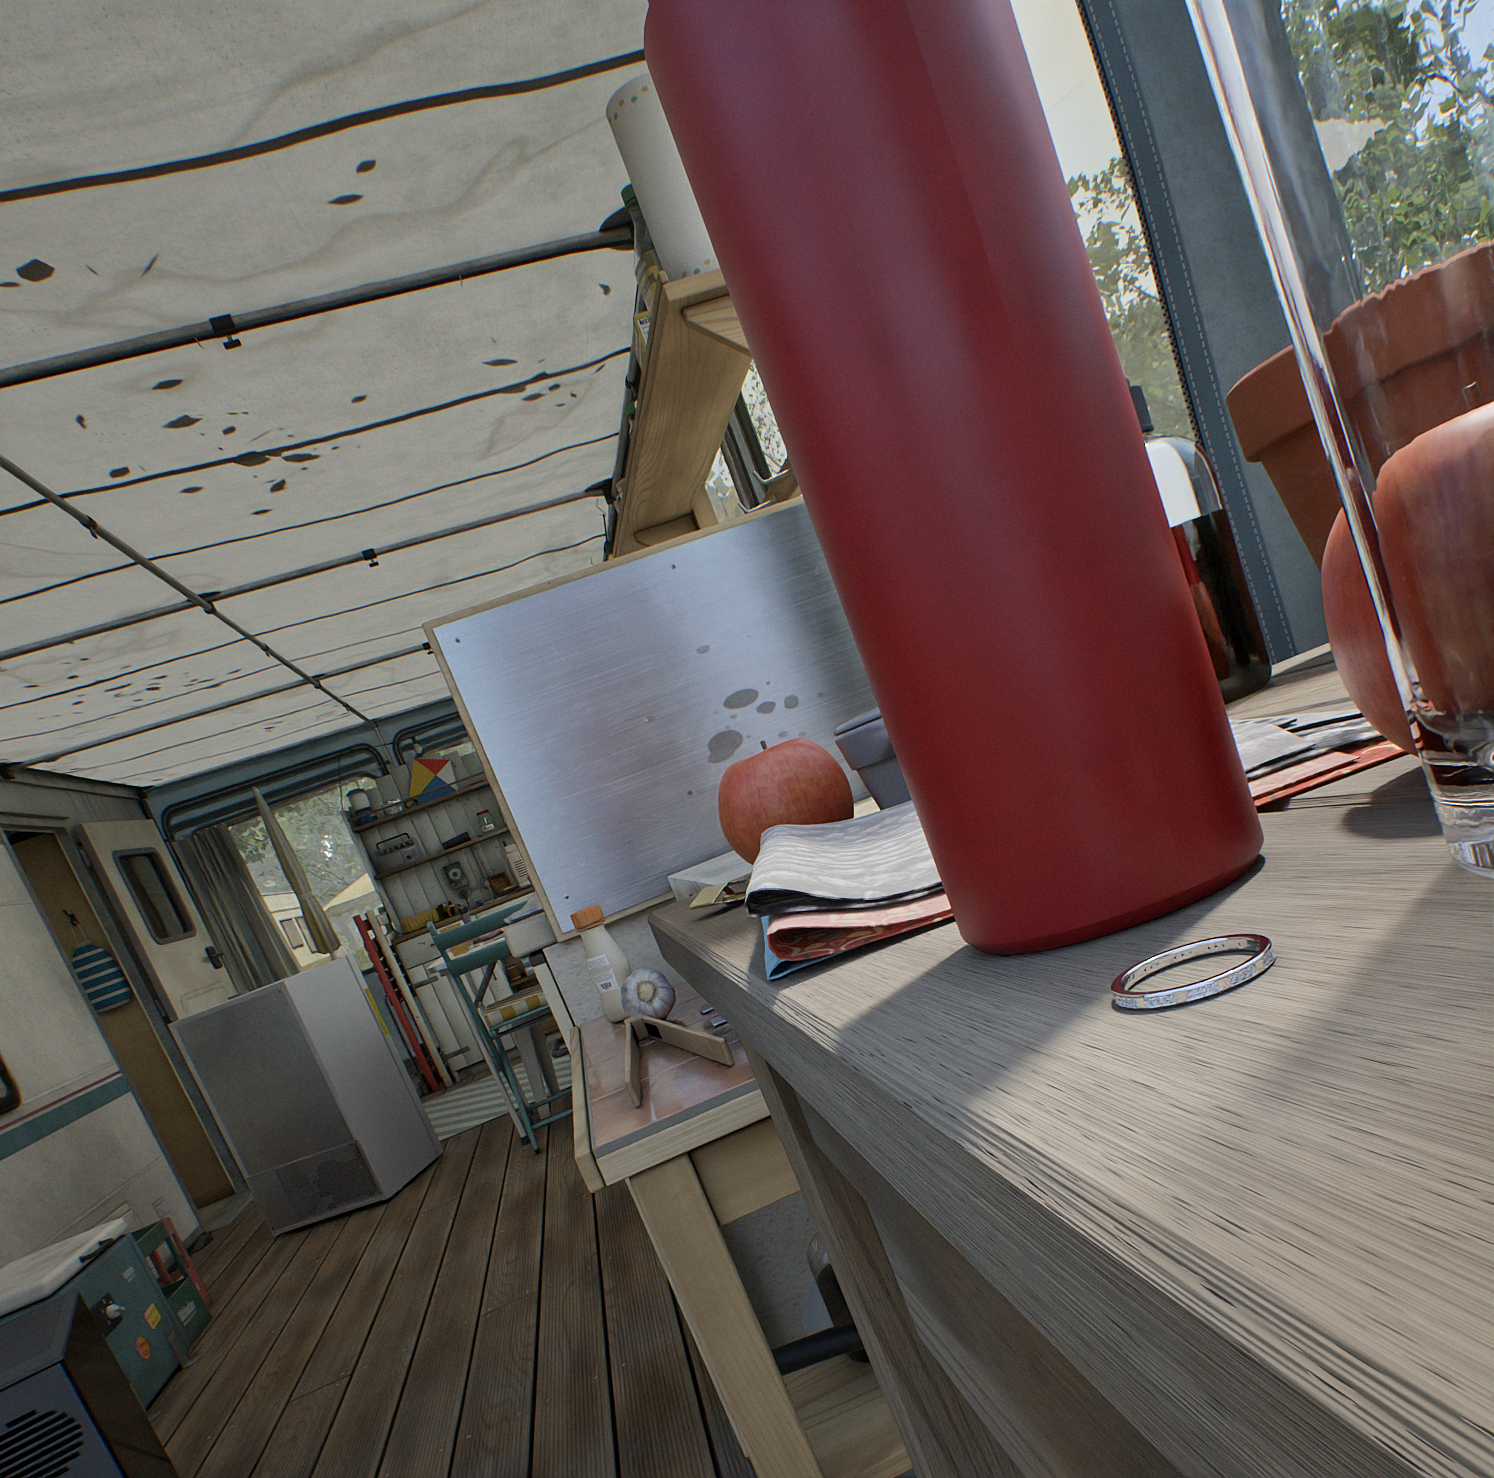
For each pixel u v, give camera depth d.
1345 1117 0.094
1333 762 0.248
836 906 0.259
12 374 1.909
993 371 0.166
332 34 1.389
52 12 1.231
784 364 0.178
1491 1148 0.082
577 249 2.070
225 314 1.971
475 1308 2.736
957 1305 0.250
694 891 1.103
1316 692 0.434
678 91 0.173
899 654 0.184
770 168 0.166
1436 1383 0.061
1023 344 0.166
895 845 0.316
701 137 0.173
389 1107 4.283
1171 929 0.174
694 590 1.360
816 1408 1.021
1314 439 0.550
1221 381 0.788
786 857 0.292
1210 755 0.182
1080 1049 0.136
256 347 2.085
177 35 1.313
